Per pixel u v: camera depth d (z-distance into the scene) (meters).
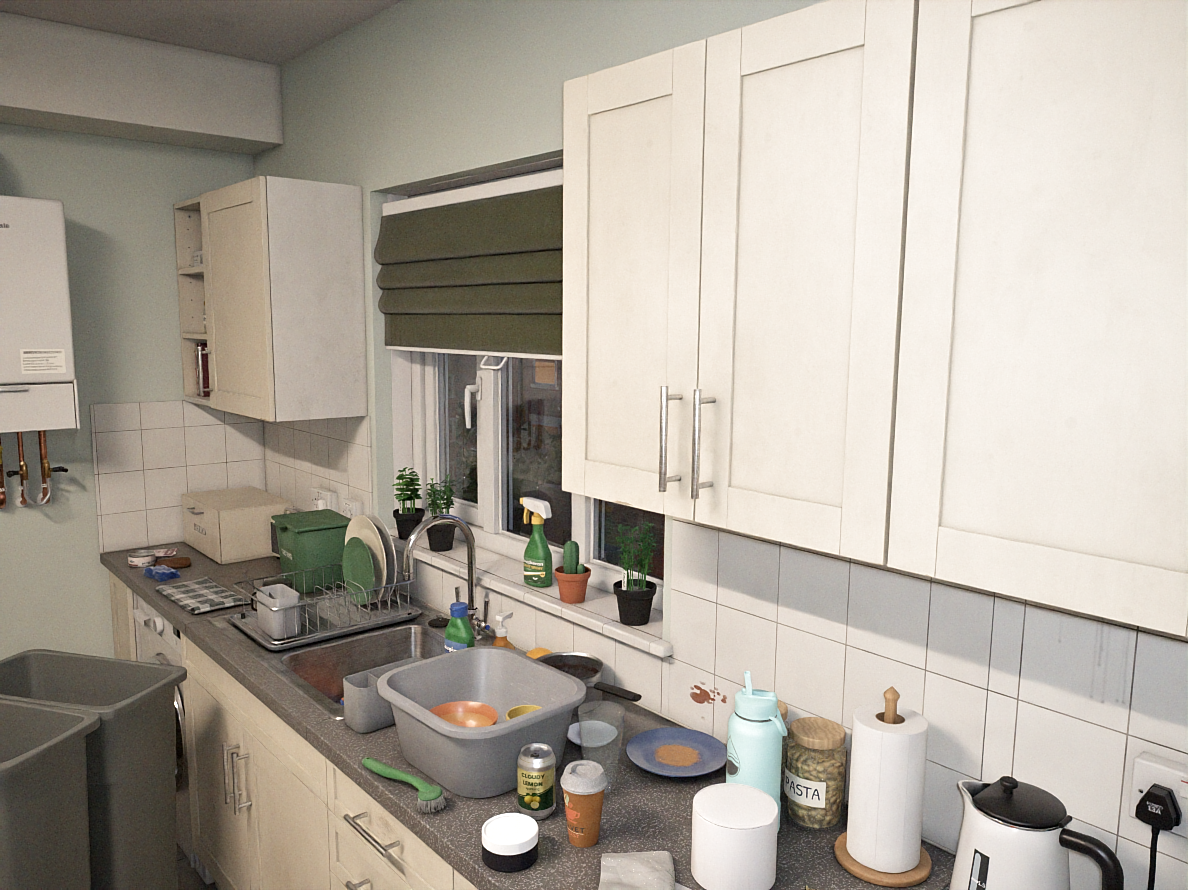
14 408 2.770
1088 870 1.292
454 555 2.606
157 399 3.317
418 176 2.539
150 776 2.180
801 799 1.505
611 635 2.005
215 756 2.493
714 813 1.353
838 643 1.584
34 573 3.119
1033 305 0.985
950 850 1.450
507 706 1.896
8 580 3.070
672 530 1.876
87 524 3.210
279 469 3.488
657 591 2.126
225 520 3.098
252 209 2.667
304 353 2.734
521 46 2.135
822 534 1.215
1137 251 0.904
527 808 1.527
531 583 2.308
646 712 1.963
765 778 1.458
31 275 2.761
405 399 2.922
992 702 1.380
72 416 2.876
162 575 2.911
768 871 1.343
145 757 2.159
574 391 1.589
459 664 1.895
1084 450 0.958
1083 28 0.924
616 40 1.890
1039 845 1.144
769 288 1.254
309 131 3.049
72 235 3.080
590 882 1.367
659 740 1.812
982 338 1.031
